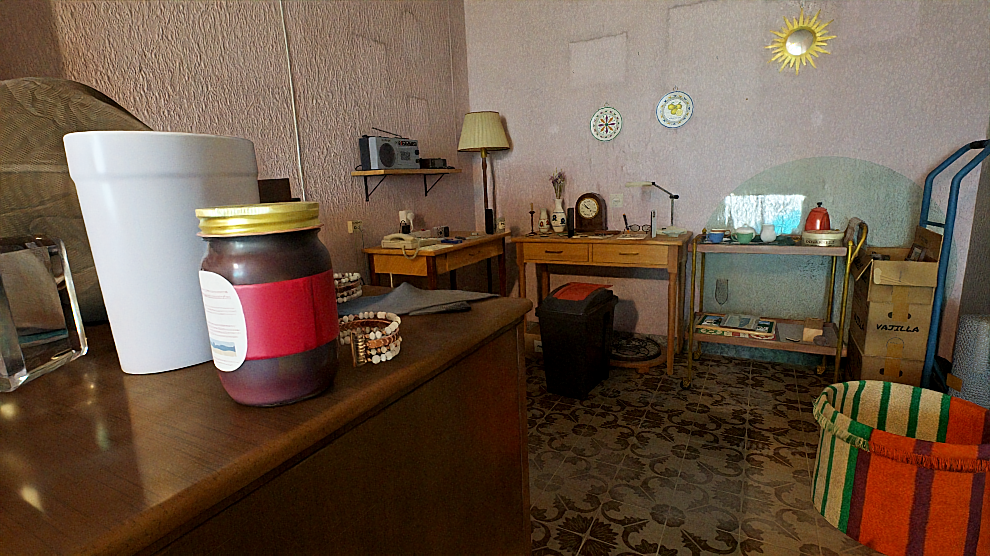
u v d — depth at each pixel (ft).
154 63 5.254
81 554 0.639
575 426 6.888
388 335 1.392
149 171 1.176
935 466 4.035
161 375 1.249
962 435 4.790
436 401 1.370
